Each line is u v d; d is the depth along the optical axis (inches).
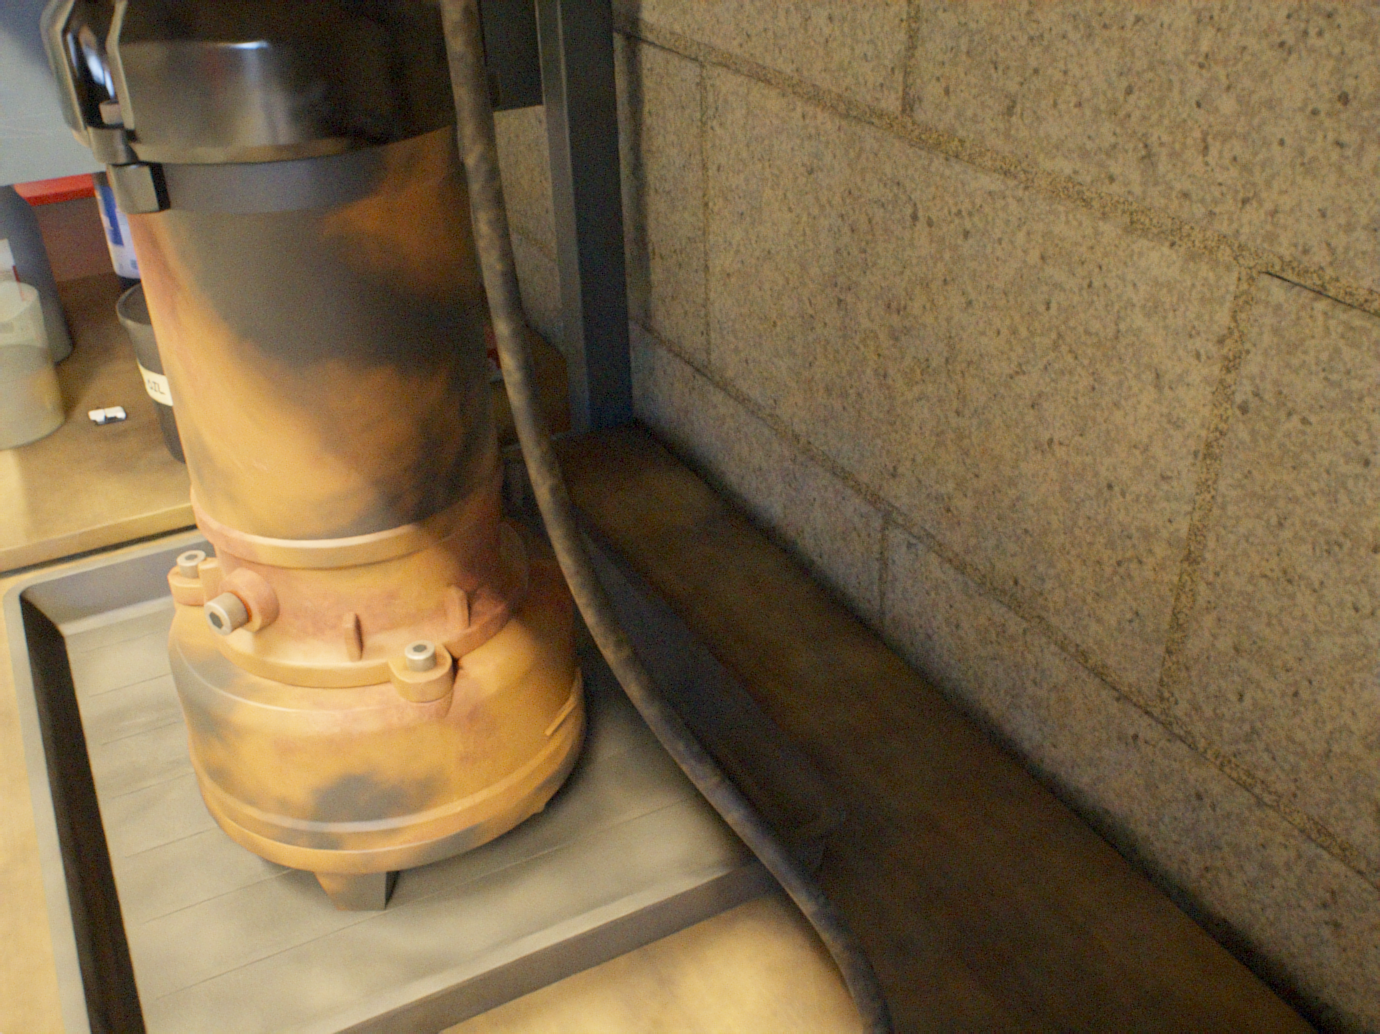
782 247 33.03
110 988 23.37
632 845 26.08
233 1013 22.92
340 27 17.80
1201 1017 22.49
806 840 24.11
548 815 26.86
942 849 25.97
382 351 20.61
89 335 49.46
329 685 22.91
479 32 17.95
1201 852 24.95
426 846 23.90
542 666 24.27
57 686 30.90
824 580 35.51
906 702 29.84
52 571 32.55
